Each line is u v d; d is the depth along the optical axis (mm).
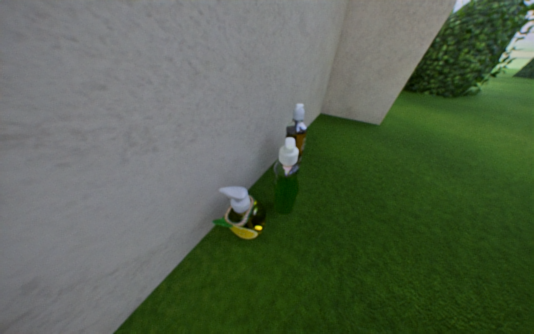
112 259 153
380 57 622
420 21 510
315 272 244
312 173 450
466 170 478
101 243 139
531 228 316
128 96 118
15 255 98
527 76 3273
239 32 187
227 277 236
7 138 81
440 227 314
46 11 78
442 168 484
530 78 3205
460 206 360
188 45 142
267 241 283
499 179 445
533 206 365
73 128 100
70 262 124
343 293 223
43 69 83
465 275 245
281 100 368
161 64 129
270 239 286
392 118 880
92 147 111
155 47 121
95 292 150
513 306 215
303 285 229
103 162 119
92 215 126
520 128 791
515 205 366
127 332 187
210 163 228
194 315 201
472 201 374
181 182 194
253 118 287
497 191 404
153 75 127
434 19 492
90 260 136
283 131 462
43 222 103
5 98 77
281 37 270
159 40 122
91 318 156
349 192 390
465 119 893
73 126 99
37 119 87
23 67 78
